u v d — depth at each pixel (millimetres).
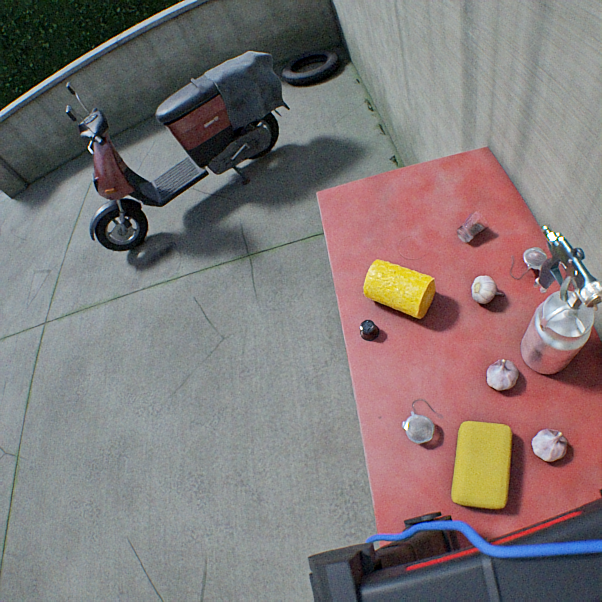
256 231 2480
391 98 2036
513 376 585
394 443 629
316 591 242
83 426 2127
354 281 820
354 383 706
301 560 1429
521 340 644
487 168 865
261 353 2005
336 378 1809
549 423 558
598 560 159
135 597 1509
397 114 2026
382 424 652
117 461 1932
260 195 2657
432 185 889
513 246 741
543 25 479
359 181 969
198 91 2149
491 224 784
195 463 1798
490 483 505
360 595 186
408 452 613
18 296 3136
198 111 2216
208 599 1431
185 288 2424
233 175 2887
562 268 682
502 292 701
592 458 506
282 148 2874
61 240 3332
